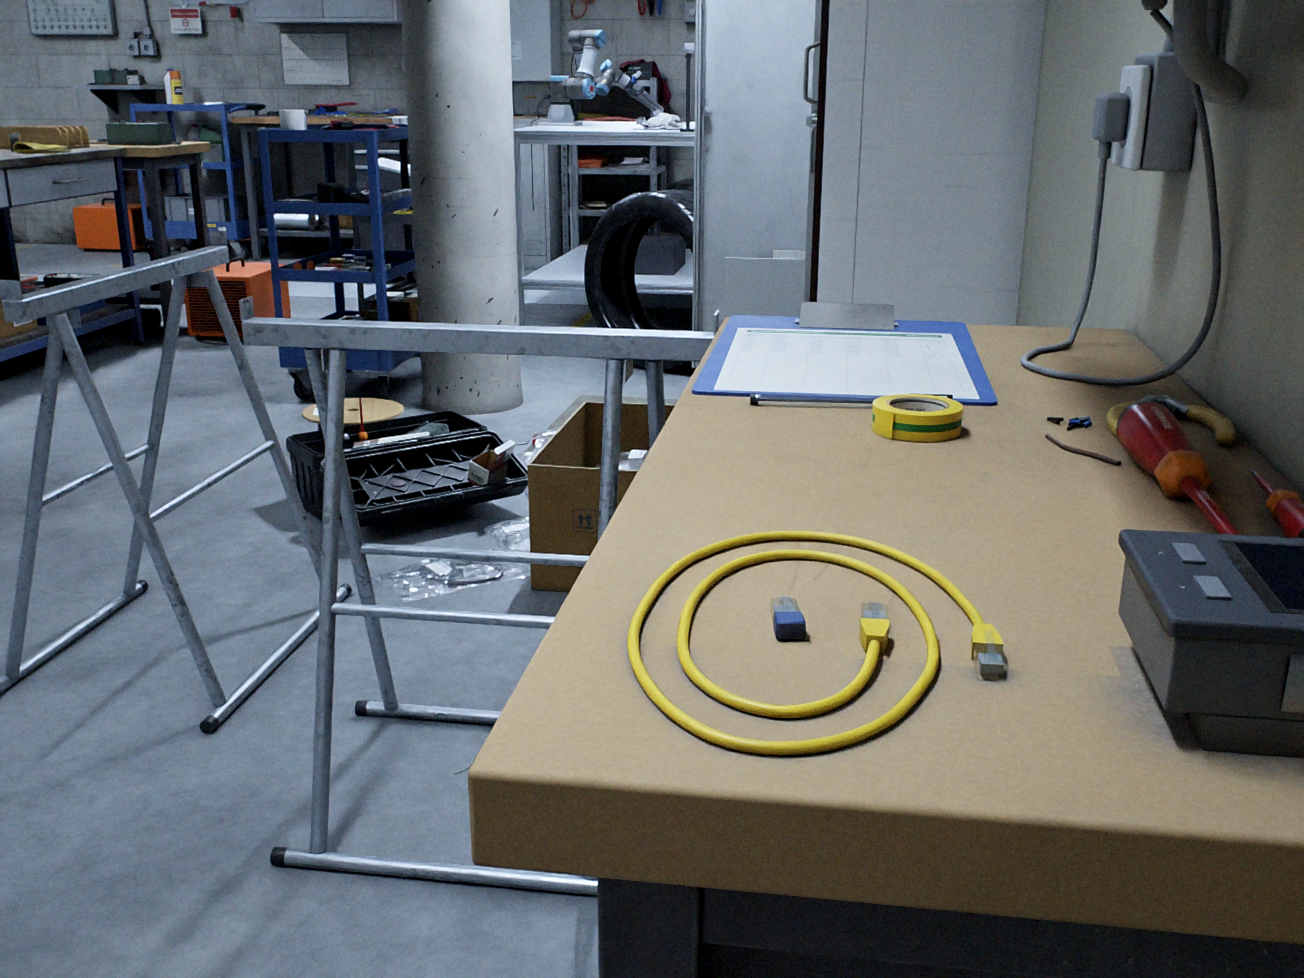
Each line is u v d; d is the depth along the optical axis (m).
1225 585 0.472
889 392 0.968
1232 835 0.410
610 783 0.439
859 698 0.498
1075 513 0.711
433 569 2.868
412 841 1.886
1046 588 0.606
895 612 0.579
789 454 0.820
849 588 0.605
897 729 0.475
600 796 0.440
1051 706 0.493
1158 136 1.046
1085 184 1.534
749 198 3.876
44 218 8.441
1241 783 0.439
